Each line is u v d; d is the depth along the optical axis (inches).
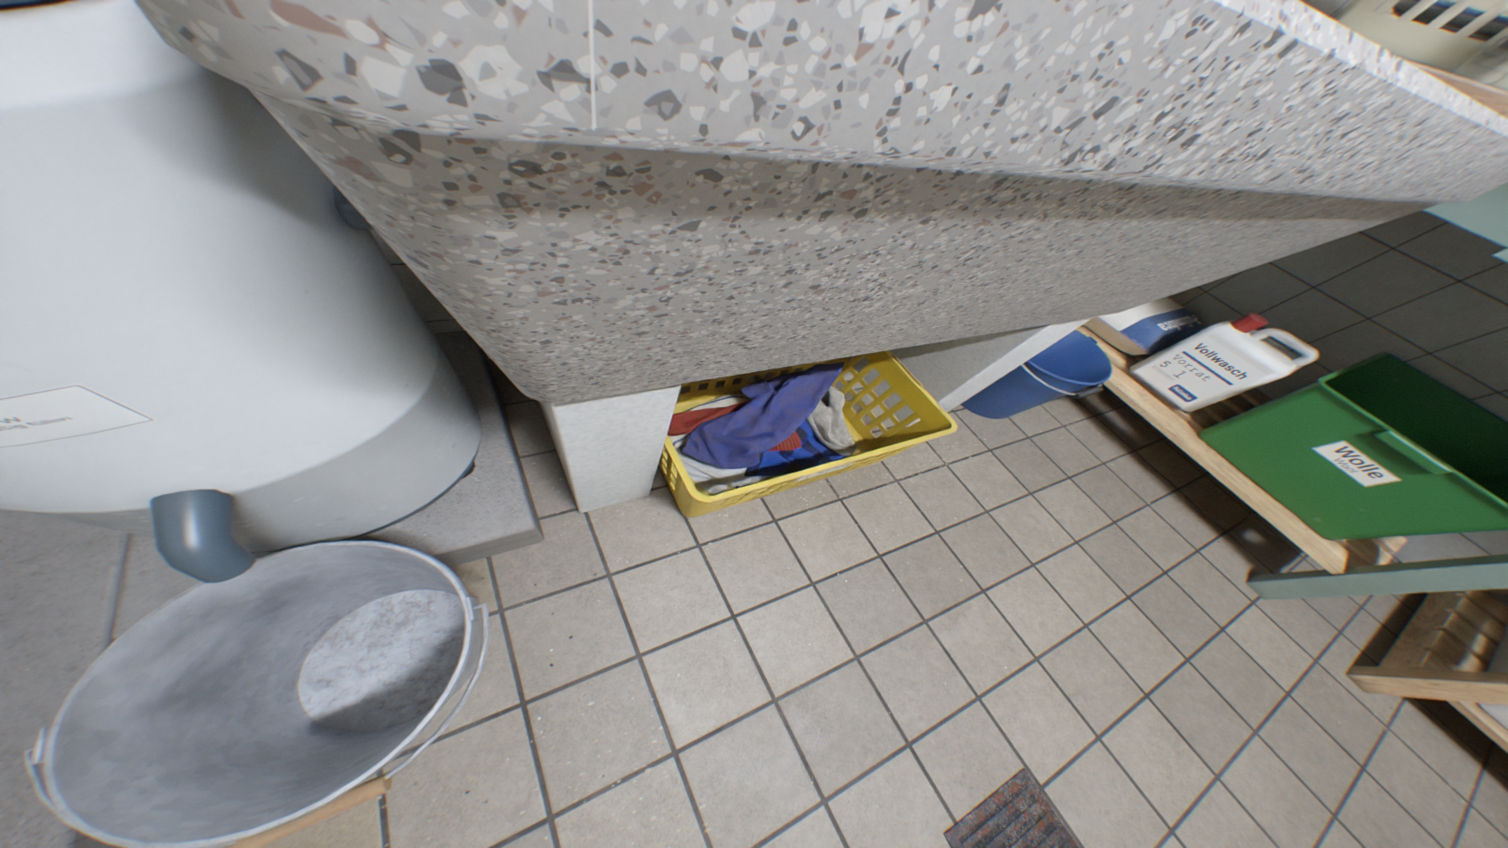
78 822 12.29
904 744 26.01
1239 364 39.33
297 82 2.86
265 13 2.54
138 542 20.21
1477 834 30.59
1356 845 28.31
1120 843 25.41
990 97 4.79
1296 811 28.77
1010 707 28.70
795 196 5.91
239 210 9.36
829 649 28.36
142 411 10.34
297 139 4.00
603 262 6.35
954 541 35.75
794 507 34.30
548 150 4.12
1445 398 39.65
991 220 8.37
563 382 12.02
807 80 3.92
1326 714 33.72
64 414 9.50
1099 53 4.76
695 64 3.49
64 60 6.73
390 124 3.43
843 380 40.28
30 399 8.92
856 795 23.99
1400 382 41.40
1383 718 34.66
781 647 27.77
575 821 20.91
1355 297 44.71
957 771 25.78
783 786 23.51
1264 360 38.08
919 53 4.05
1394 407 42.01
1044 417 48.69
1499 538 41.81
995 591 33.76
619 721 23.62
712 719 24.62
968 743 26.83
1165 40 4.91
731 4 3.21
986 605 32.85
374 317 14.13
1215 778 28.89
